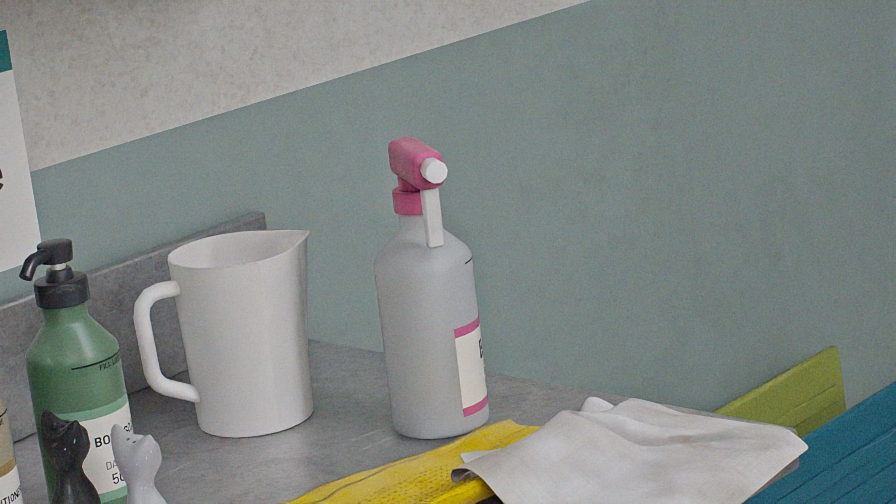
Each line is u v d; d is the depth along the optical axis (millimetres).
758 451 1629
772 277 2718
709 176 2591
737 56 2609
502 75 2285
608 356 2476
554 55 2347
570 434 1621
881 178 2894
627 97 2453
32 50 1823
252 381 1764
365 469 1680
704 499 1568
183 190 1966
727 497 1582
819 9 2736
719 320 2639
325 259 2113
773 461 1625
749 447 1633
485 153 2277
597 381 2465
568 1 2355
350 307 2147
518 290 2342
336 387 1879
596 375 2463
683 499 1558
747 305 2682
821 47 2748
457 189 2249
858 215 2859
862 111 2839
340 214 2122
